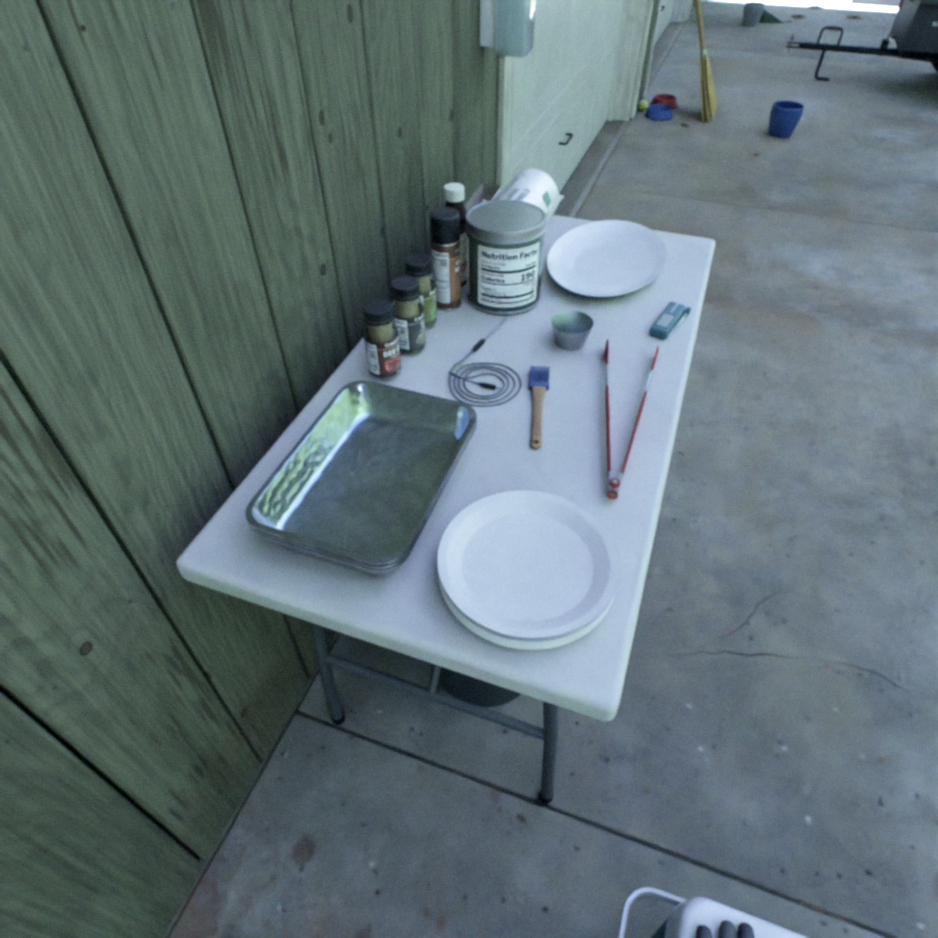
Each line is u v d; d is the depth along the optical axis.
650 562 1.773
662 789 1.362
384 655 1.580
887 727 1.452
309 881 1.247
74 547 0.767
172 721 1.041
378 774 1.385
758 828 1.309
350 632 0.823
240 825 1.316
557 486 0.963
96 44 0.640
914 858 1.270
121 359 0.765
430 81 1.359
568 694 0.742
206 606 1.053
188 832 1.172
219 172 0.842
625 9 3.845
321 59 0.988
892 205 3.363
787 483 1.979
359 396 1.035
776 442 2.107
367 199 1.228
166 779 1.065
